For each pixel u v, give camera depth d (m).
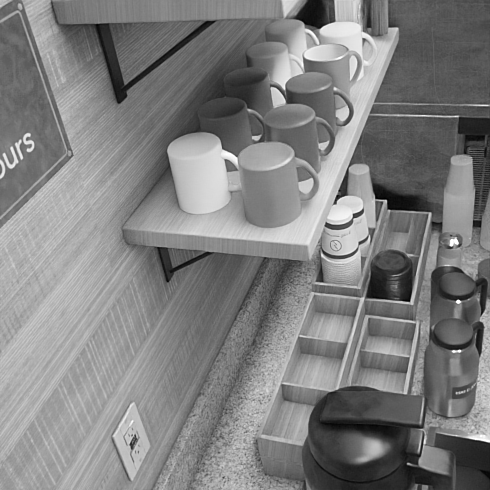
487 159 1.991
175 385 1.213
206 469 1.289
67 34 0.821
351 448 0.842
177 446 1.219
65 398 0.887
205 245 0.947
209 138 0.963
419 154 1.685
